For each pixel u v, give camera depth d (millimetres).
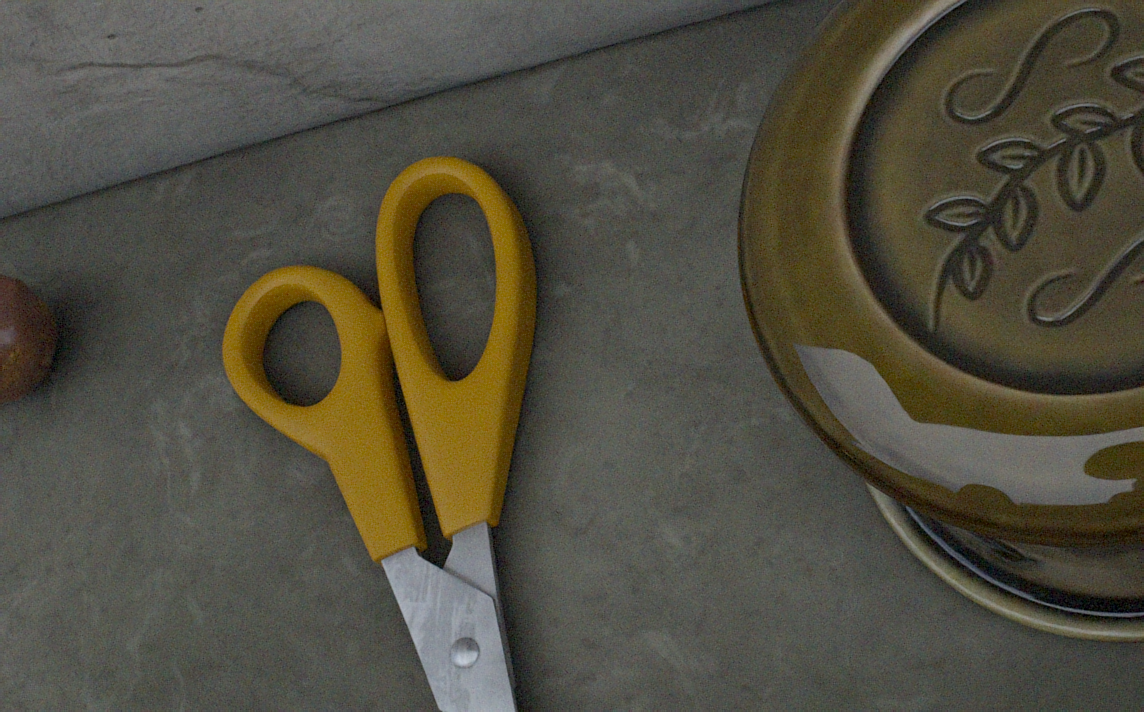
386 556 391
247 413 430
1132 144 287
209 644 410
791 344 298
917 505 285
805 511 374
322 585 405
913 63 306
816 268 297
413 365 404
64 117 449
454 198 432
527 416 404
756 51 419
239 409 431
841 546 368
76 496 438
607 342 404
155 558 423
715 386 391
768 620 367
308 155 452
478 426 394
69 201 476
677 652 372
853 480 372
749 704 362
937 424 281
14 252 475
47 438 448
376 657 394
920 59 306
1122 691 338
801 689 360
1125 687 338
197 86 443
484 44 438
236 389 419
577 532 389
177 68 435
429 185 425
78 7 409
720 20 426
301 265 425
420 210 430
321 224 443
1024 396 276
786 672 362
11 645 428
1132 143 287
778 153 311
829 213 299
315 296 422
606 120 426
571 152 426
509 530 395
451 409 397
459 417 395
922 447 282
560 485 395
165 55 429
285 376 430
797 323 297
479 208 429
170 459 432
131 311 453
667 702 368
